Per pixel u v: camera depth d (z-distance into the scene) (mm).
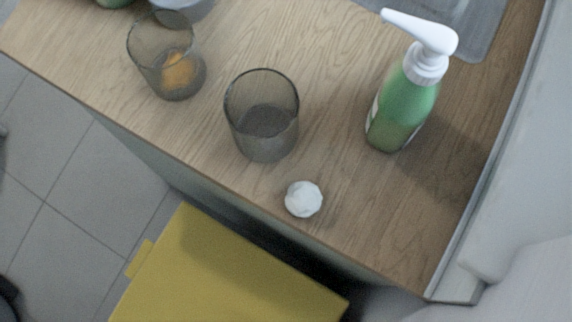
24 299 1348
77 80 547
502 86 543
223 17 564
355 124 532
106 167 1449
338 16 564
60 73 550
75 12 570
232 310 852
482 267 348
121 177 1441
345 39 556
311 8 566
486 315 338
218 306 853
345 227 505
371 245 501
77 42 560
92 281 1366
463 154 523
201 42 557
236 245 880
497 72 547
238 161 523
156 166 1089
